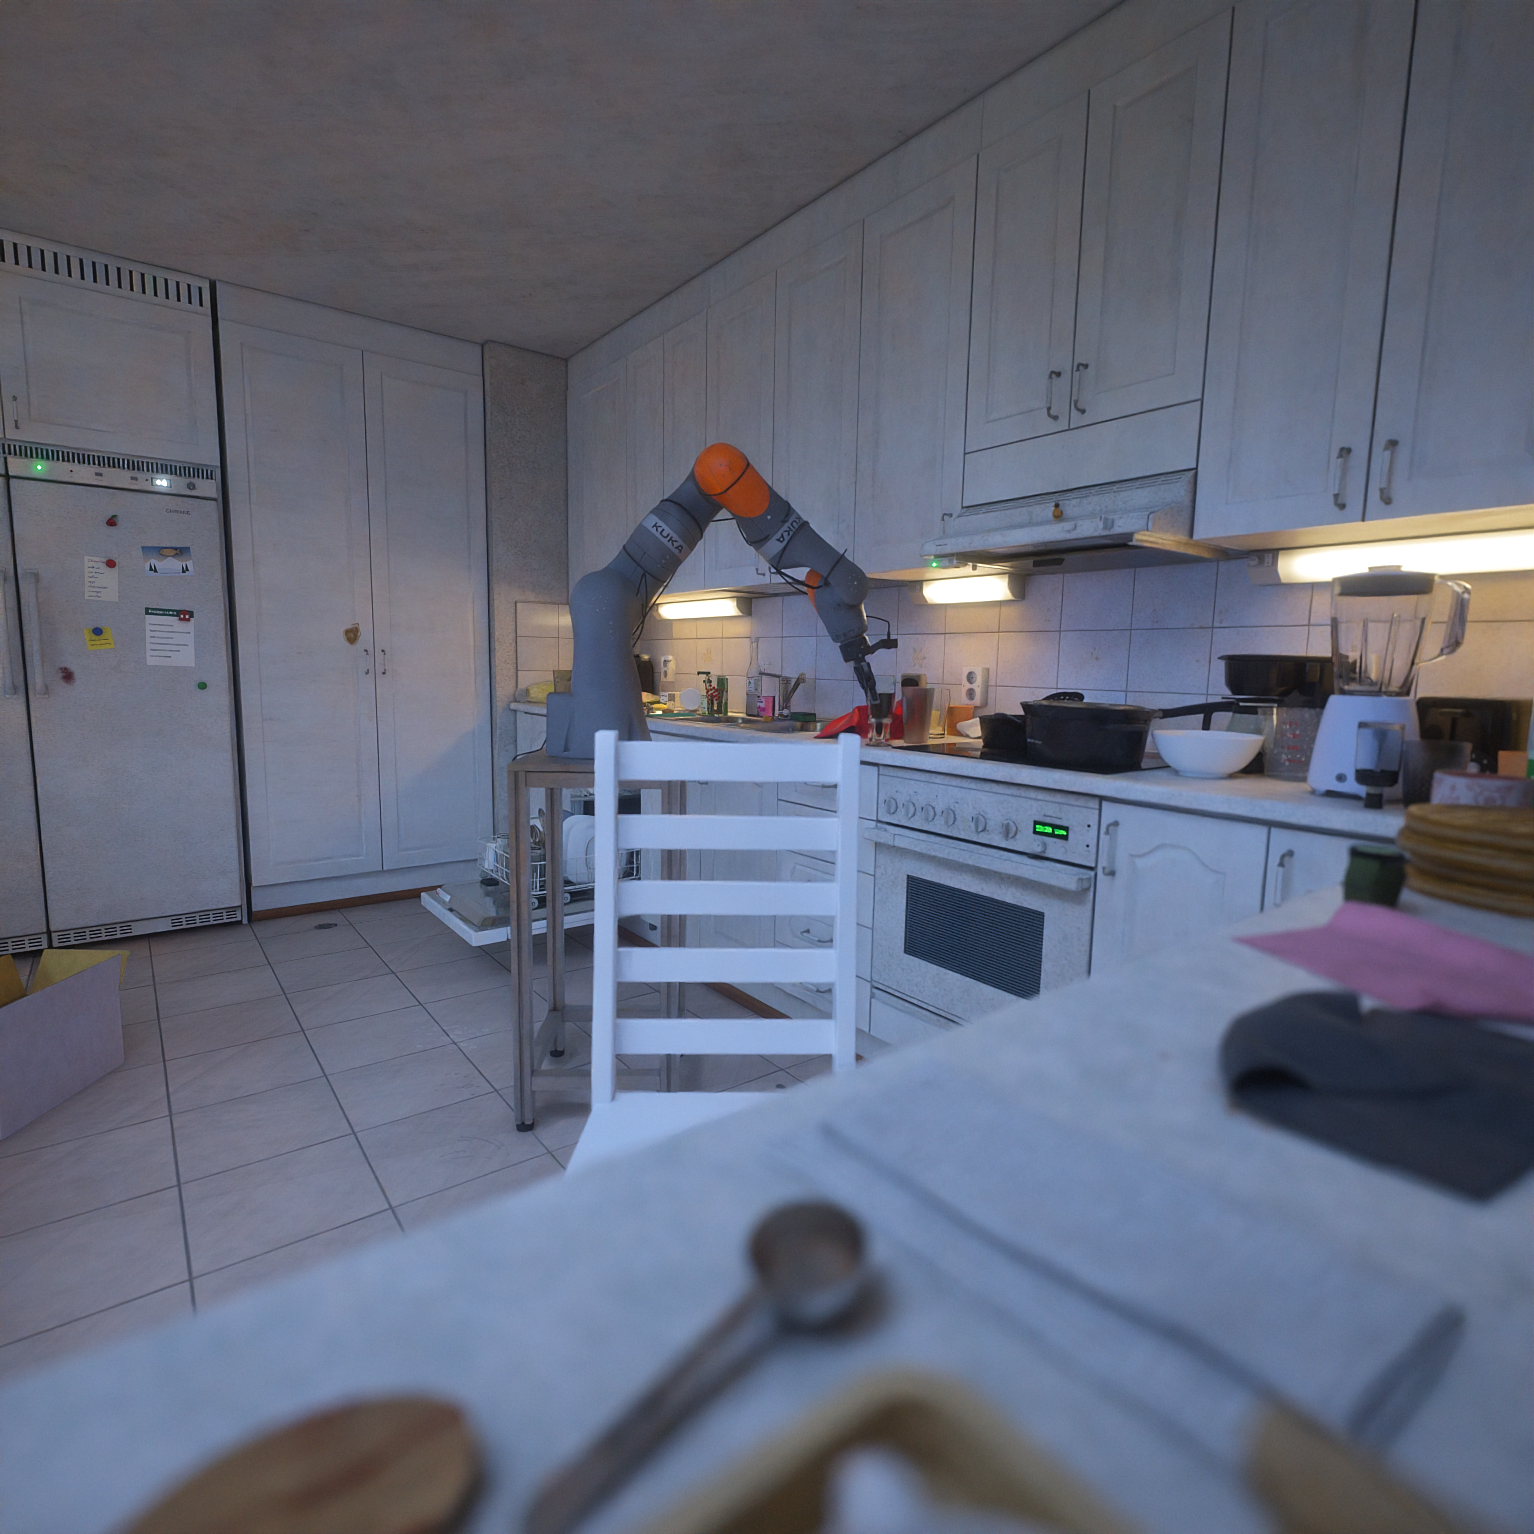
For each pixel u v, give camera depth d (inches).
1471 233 52.91
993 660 99.32
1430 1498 5.17
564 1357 9.83
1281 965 23.40
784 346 105.89
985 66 77.68
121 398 119.41
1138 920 62.03
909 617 109.35
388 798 147.12
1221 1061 16.72
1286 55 60.34
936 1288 11.02
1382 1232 12.28
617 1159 13.74
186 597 124.73
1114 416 72.17
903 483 91.60
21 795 115.93
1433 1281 11.31
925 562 89.82
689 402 123.56
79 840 120.27
